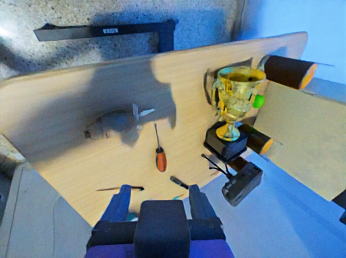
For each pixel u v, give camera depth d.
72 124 0.216
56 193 0.763
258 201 0.717
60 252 0.576
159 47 0.949
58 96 0.190
